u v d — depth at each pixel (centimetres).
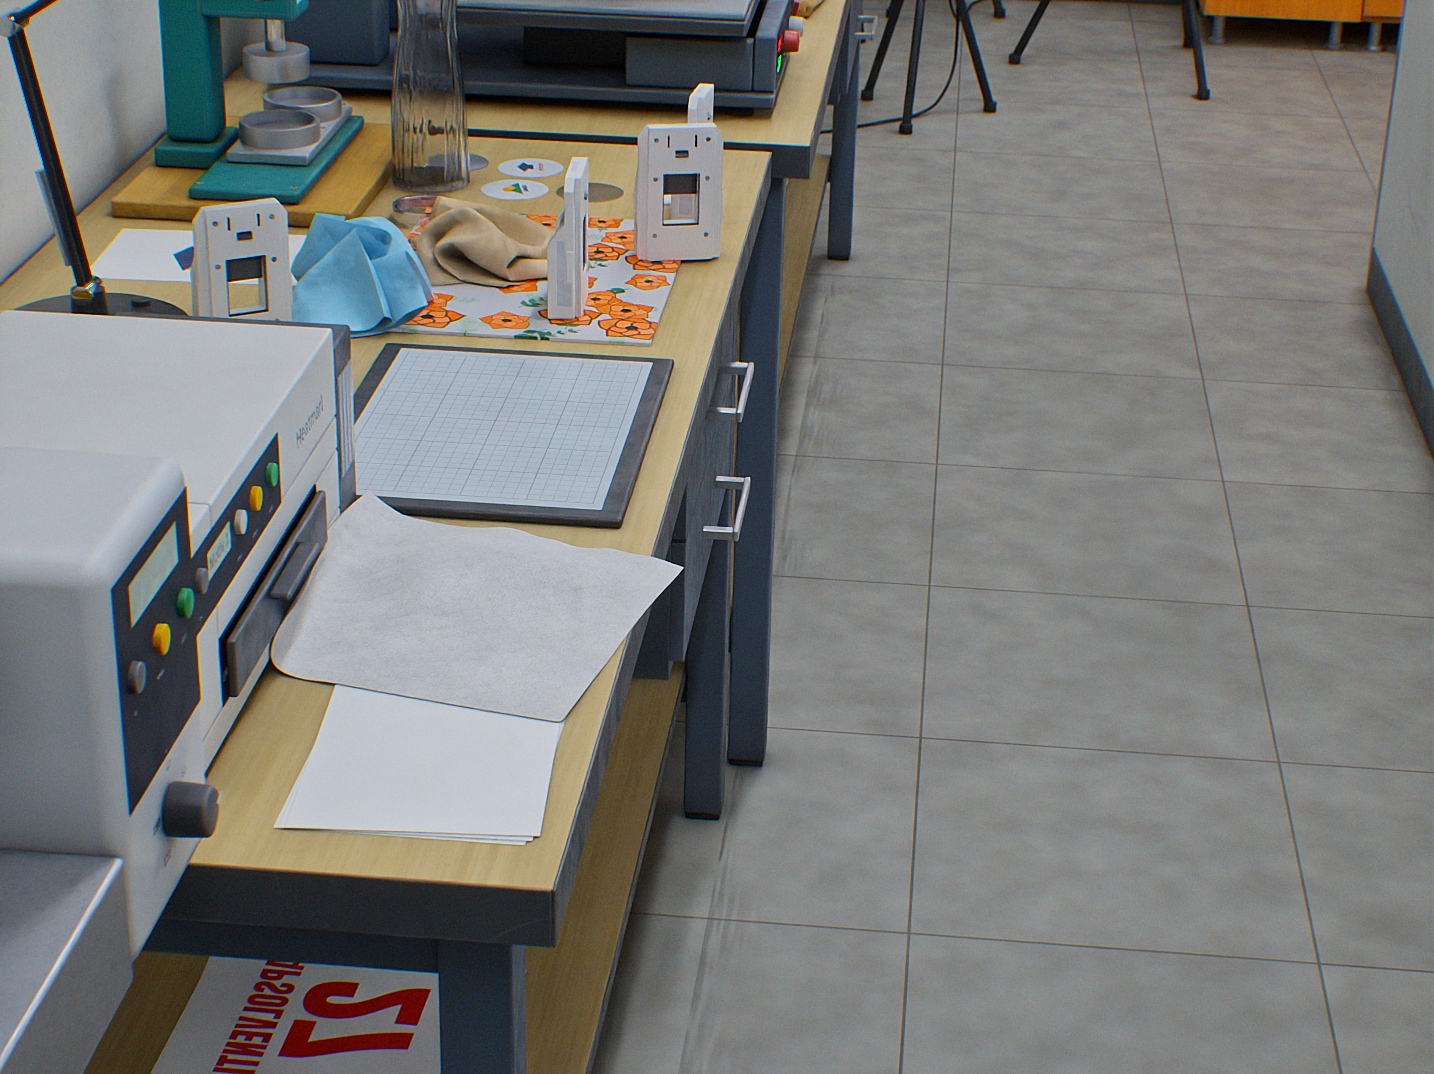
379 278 225.8
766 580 308.2
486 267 236.5
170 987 238.4
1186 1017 272.7
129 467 126.4
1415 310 439.6
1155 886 296.1
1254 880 297.9
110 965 120.9
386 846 148.1
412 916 145.8
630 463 198.2
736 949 282.2
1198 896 294.4
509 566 179.1
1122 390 440.1
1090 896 293.9
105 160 262.7
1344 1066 265.5
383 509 189.4
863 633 353.3
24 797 121.2
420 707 163.0
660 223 242.9
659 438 205.1
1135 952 283.7
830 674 342.0
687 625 247.8
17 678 118.6
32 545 117.9
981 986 277.0
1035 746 325.5
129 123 269.6
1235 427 426.0
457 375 214.3
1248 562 377.6
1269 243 516.8
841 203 495.2
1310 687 342.1
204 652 151.5
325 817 150.5
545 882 145.0
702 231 244.0
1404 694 341.0
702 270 243.2
